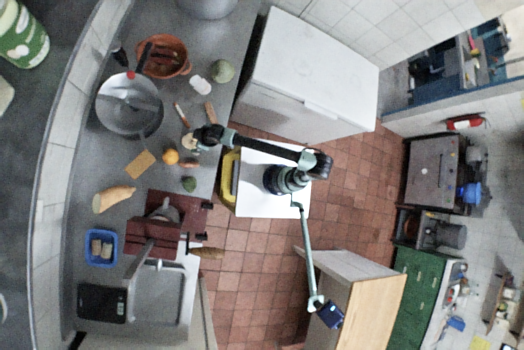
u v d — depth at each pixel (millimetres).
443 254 2278
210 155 861
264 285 1917
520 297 1261
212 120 841
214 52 849
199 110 837
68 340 611
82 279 665
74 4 197
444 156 2027
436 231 2154
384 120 2422
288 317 2032
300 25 1047
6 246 178
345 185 2257
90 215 684
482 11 670
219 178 1740
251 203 1028
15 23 121
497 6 599
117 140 719
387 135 2533
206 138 574
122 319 707
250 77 984
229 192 1622
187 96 816
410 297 2156
